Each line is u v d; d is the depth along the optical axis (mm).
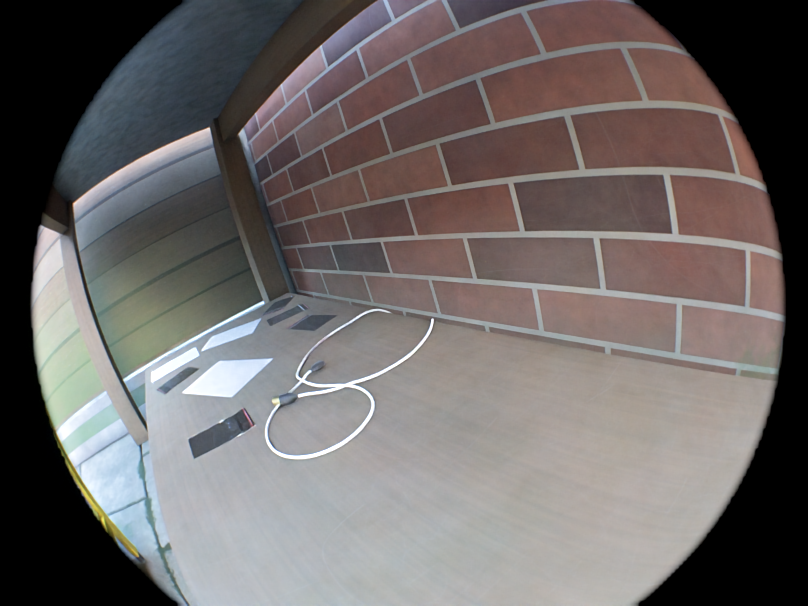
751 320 268
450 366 489
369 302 928
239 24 415
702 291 328
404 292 797
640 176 342
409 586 210
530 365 434
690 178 288
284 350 705
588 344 501
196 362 794
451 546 239
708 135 237
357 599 204
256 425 477
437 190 601
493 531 241
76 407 781
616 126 335
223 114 871
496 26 370
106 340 894
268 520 303
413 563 231
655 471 224
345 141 723
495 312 622
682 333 370
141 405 976
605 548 183
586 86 336
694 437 229
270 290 1103
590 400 340
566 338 529
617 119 329
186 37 348
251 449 425
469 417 383
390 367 526
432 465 333
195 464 412
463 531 250
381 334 646
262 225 1066
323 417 458
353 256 892
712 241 295
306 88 739
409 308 808
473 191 547
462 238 607
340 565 241
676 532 153
